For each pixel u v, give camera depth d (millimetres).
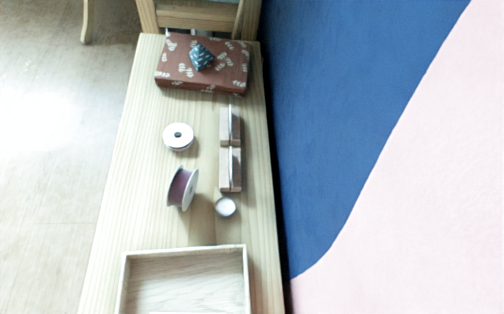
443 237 176
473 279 155
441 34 180
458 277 164
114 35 1436
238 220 554
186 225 536
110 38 1422
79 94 1231
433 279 183
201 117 664
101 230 512
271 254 530
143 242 511
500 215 141
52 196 1002
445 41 176
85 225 968
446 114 175
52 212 975
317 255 392
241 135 654
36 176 1029
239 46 759
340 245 320
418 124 199
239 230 544
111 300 461
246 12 823
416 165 200
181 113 662
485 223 148
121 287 441
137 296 465
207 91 702
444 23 177
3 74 1231
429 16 190
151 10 800
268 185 600
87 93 1239
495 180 143
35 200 987
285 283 569
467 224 159
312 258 412
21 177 1021
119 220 525
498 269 141
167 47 721
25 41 1339
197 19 839
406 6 213
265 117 689
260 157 631
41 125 1133
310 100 432
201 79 681
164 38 780
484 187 149
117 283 474
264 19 879
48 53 1322
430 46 189
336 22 340
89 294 461
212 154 619
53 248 920
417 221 198
